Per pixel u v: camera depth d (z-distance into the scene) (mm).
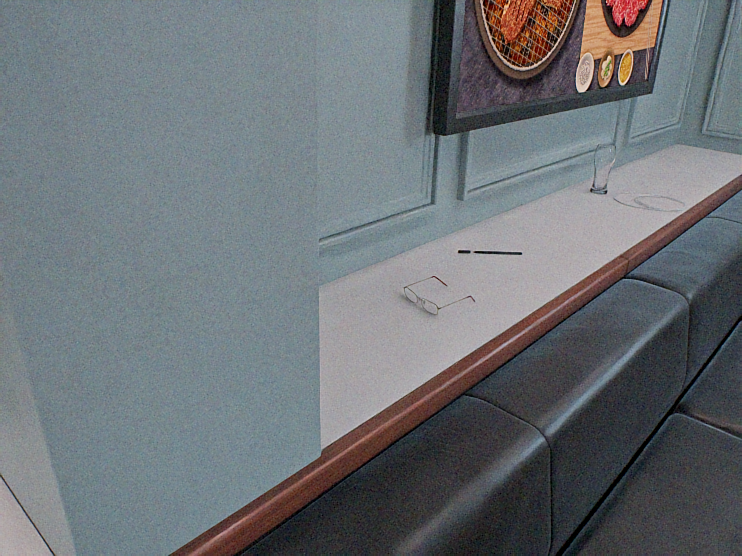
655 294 1692
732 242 2111
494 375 1309
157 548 766
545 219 2119
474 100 1709
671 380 1661
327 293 1526
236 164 680
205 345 726
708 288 1827
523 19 1770
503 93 1811
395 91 1556
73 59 518
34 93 503
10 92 489
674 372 1671
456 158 1854
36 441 637
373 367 1221
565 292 1566
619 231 2027
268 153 708
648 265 1890
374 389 1151
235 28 626
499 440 1098
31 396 589
